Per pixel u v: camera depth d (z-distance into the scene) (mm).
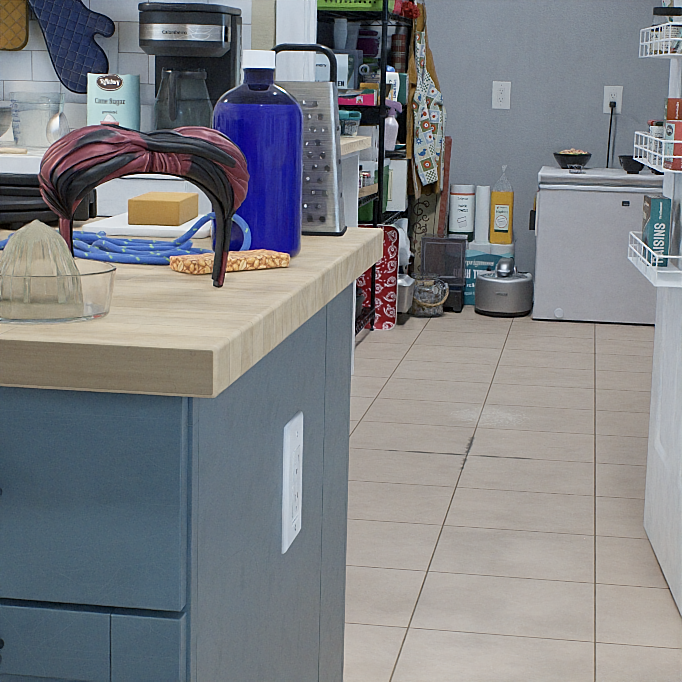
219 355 1115
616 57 7618
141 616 1182
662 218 3464
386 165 7285
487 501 4146
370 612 3271
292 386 1571
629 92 7635
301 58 3851
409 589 3423
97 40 3933
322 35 7489
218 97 3777
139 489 1165
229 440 1298
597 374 5964
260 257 1534
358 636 3130
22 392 1167
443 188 7716
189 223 1880
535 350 6455
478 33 7702
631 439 4901
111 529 1173
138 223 1846
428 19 7729
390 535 3819
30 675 1204
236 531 1343
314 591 1770
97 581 1182
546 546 3761
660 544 3601
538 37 7660
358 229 1959
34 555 1187
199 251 1638
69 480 1172
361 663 2987
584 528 3919
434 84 7657
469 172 7820
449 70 7754
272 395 1471
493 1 7666
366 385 5646
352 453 4633
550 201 7138
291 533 1576
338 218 1869
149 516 1167
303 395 1636
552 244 7168
